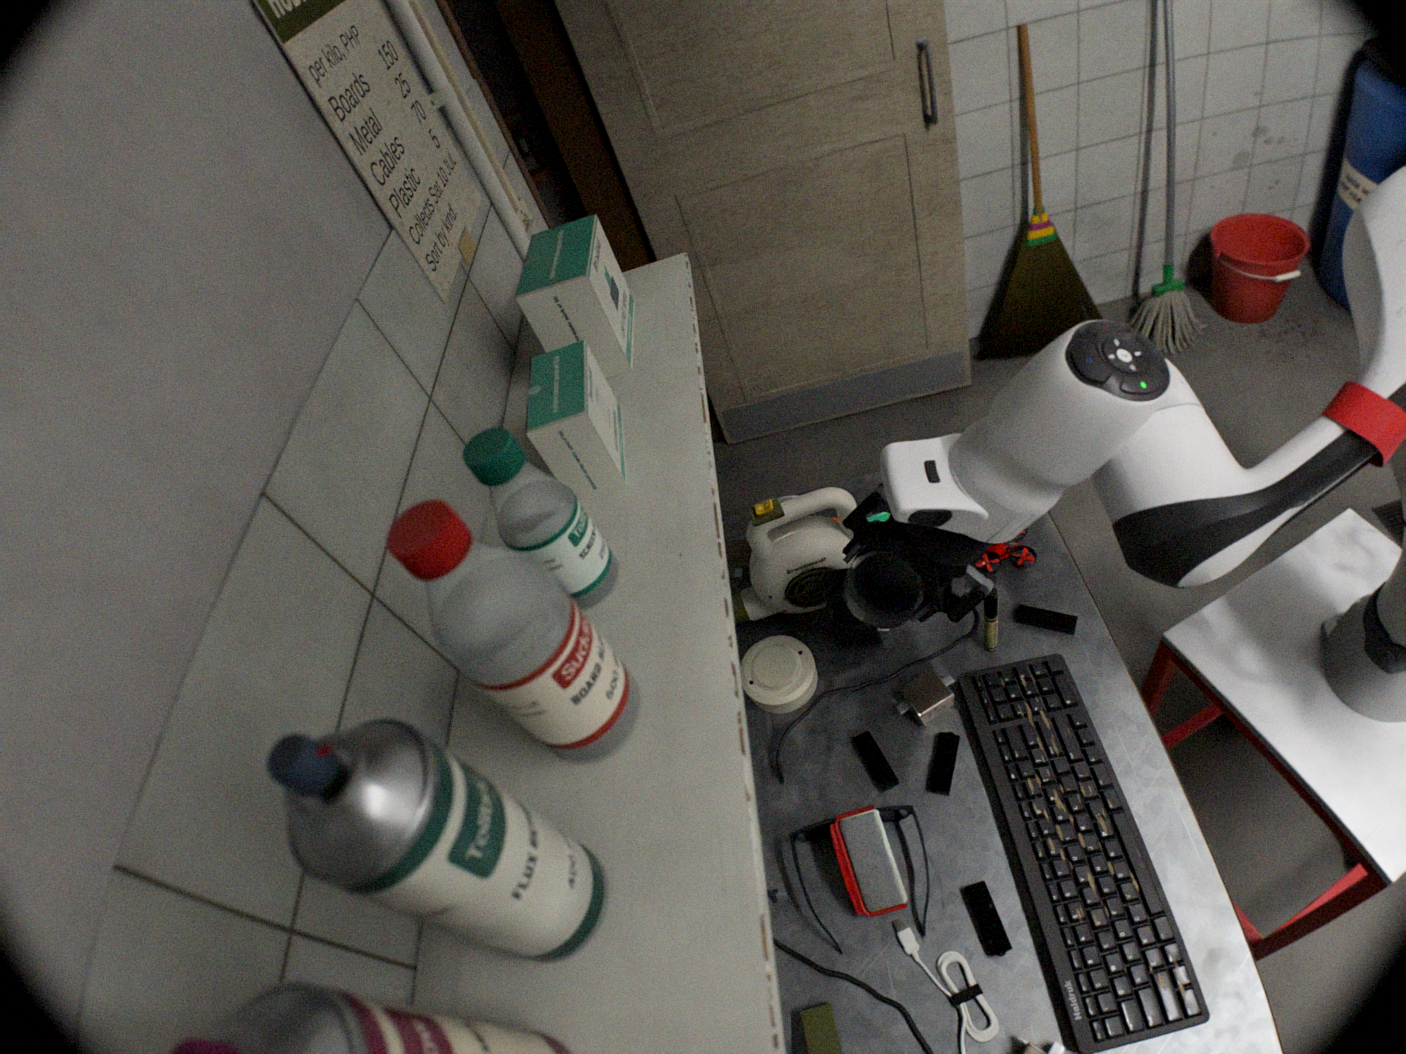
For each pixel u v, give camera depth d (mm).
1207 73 1847
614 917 376
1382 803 719
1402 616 686
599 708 406
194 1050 177
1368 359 405
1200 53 1805
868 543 689
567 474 577
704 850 386
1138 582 1749
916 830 816
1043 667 871
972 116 1939
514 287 845
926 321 2152
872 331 2179
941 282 2059
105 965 224
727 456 2491
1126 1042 606
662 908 373
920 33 1561
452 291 676
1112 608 1729
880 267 2018
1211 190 2120
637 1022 339
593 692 397
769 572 949
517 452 433
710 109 1685
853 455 2317
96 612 269
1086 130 1975
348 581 430
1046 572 976
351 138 547
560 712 388
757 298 2080
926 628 978
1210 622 931
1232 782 1395
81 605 263
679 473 586
